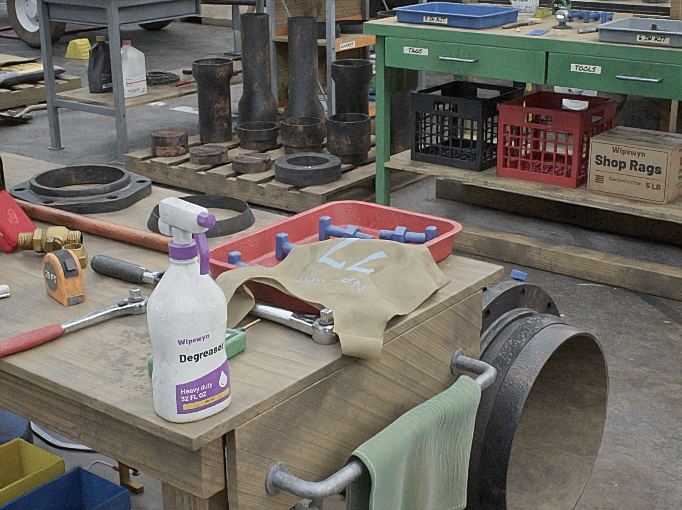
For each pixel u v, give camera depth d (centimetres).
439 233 188.3
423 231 190.3
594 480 267.7
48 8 573.9
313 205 467.9
